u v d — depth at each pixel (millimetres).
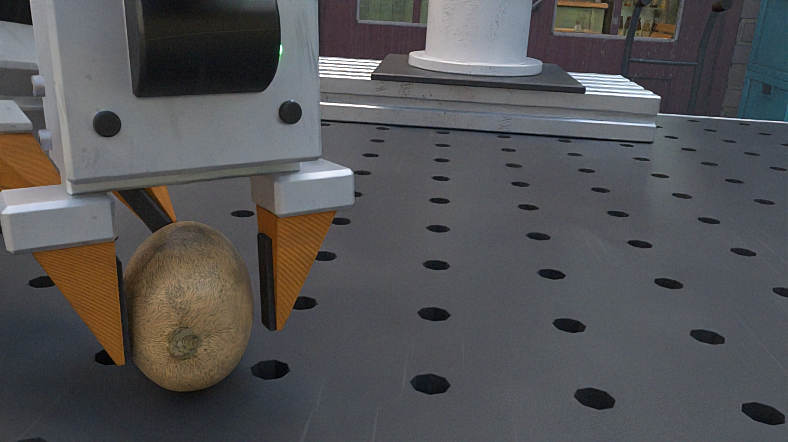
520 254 341
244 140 182
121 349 194
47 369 222
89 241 177
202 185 422
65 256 177
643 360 248
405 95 617
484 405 216
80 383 216
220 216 370
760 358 254
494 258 334
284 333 253
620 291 305
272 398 214
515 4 622
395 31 2706
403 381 227
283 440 195
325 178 205
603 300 295
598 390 229
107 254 182
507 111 621
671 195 457
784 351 260
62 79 158
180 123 173
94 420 199
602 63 2654
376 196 419
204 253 200
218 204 389
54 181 202
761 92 2397
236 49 163
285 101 185
